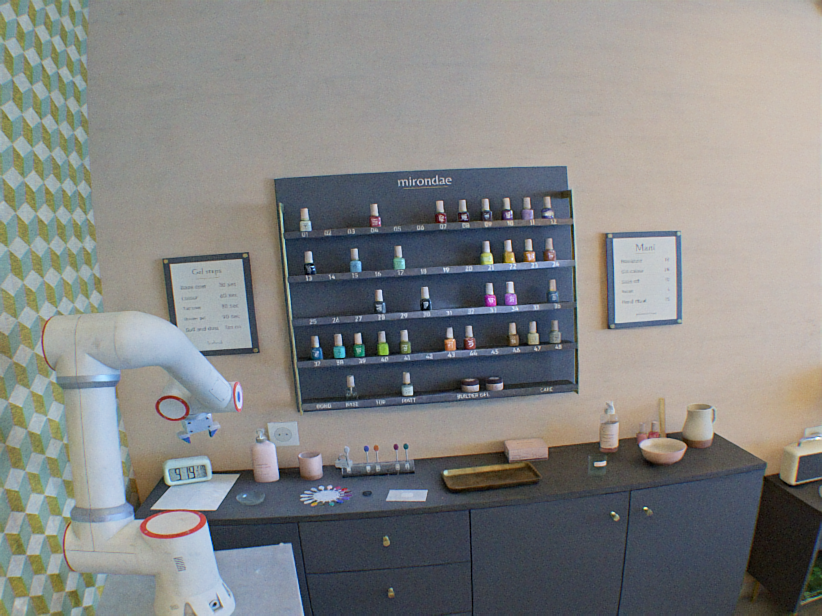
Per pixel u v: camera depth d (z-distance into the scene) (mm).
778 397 1907
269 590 1122
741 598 2042
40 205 1339
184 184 1668
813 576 1821
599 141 1724
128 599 1075
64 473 1345
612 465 1672
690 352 1853
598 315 1811
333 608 1542
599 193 1750
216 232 1697
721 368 1871
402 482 1668
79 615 1254
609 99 1705
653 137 1732
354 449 1830
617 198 1756
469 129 1695
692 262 1805
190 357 1125
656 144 1736
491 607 1574
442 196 1707
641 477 1569
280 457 1820
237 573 1189
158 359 1052
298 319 1656
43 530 1191
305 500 1577
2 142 1150
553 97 1694
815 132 1761
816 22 1693
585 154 1728
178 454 1798
